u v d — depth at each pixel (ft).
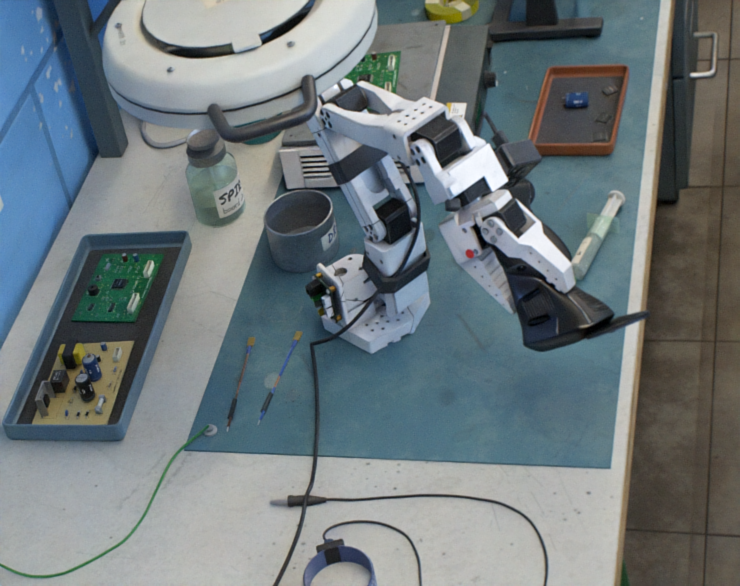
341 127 4.662
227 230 5.771
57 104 6.117
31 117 5.906
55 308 5.593
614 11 6.173
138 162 6.257
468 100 5.658
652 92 5.731
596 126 5.631
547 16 6.090
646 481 7.764
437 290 5.215
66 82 6.193
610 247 5.154
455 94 5.697
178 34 3.642
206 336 5.354
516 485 4.511
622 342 4.818
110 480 4.953
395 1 6.654
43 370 5.420
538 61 6.052
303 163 5.730
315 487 4.706
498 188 4.450
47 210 6.045
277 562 4.526
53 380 5.270
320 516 4.615
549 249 4.329
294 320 5.288
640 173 5.396
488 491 4.521
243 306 5.412
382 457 4.717
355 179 4.797
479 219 4.358
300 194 5.551
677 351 8.363
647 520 7.586
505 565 4.309
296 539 4.552
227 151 6.154
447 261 5.312
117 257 5.781
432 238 5.423
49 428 5.116
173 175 6.126
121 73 3.662
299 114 3.420
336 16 3.571
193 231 5.820
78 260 5.796
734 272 8.697
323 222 5.370
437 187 4.367
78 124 6.302
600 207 5.317
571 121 5.691
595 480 4.451
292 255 5.424
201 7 3.700
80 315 5.580
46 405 5.221
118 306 5.563
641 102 5.692
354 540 4.513
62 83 6.158
